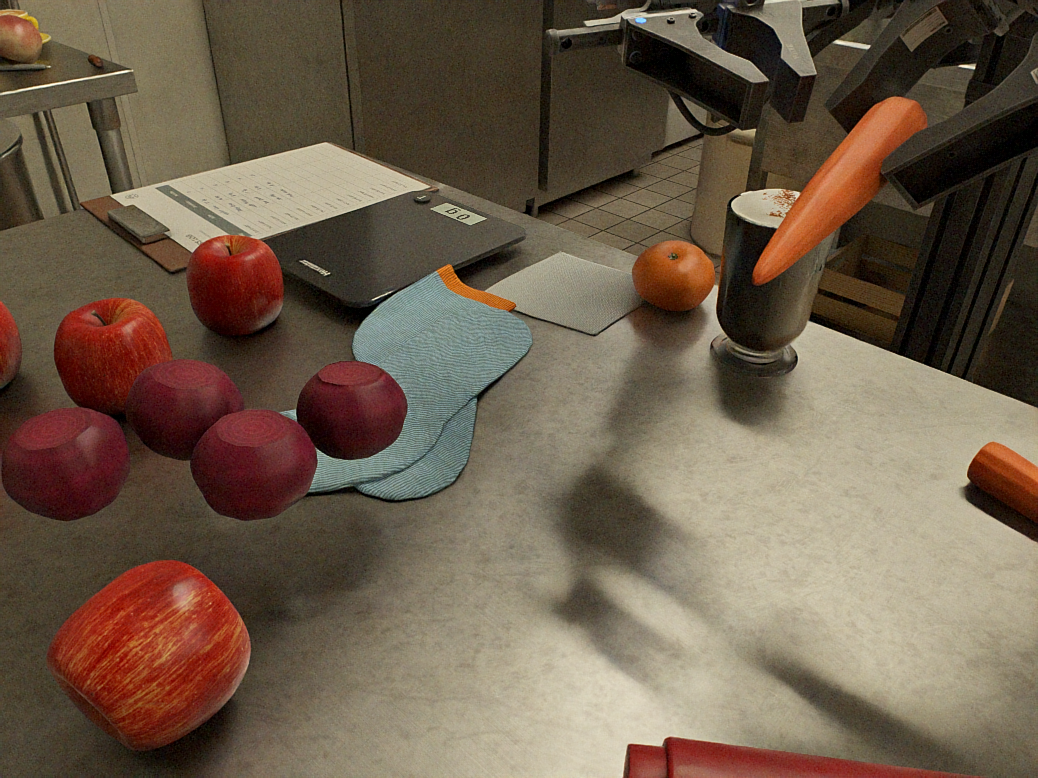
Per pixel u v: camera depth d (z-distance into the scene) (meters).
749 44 0.442
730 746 0.321
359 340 0.656
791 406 0.598
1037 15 0.343
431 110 2.485
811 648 0.419
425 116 2.477
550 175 3.026
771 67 0.427
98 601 0.343
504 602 0.441
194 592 0.352
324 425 0.442
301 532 0.482
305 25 2.315
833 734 0.379
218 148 2.885
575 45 0.438
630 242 3.024
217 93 2.802
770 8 0.439
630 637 0.423
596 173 3.231
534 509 0.502
